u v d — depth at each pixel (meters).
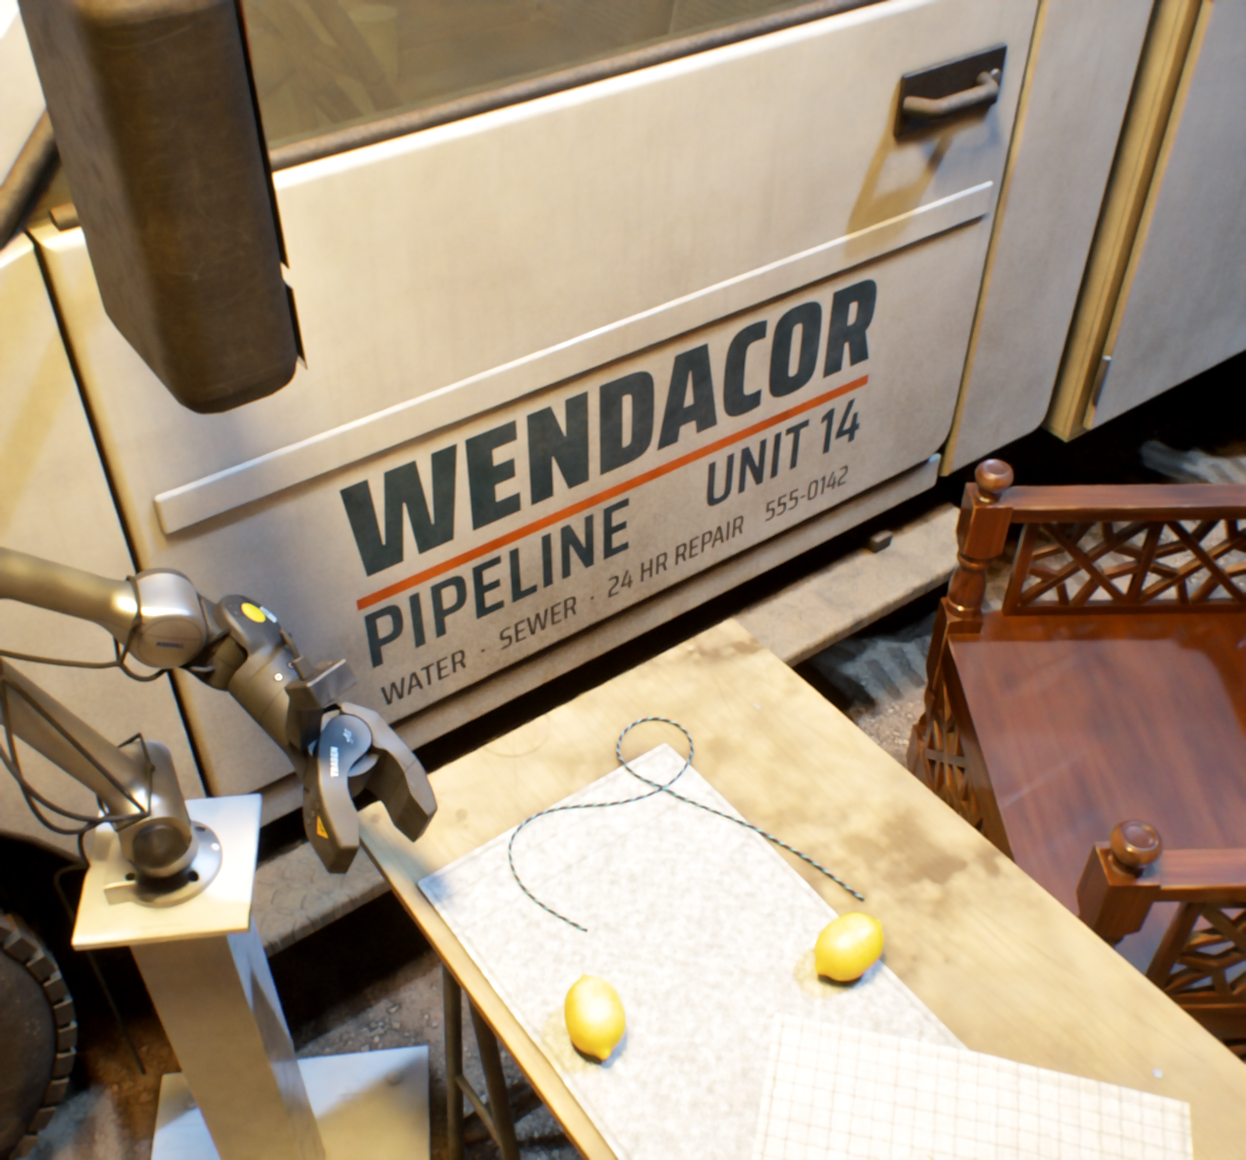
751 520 2.005
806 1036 1.199
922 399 2.099
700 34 1.480
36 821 1.511
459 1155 1.891
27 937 1.625
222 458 1.385
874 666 2.673
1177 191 2.147
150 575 1.180
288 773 1.710
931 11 1.639
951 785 2.153
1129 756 1.943
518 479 1.661
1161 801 1.881
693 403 1.778
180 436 1.341
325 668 1.096
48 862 2.326
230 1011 1.485
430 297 1.429
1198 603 2.153
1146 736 1.972
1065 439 2.438
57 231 1.174
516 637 1.828
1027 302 2.125
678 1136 1.132
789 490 2.021
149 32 0.799
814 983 1.240
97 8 0.784
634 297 1.608
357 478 1.507
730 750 1.458
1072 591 2.838
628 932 1.282
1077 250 2.128
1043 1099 1.156
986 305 2.062
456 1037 1.598
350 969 2.165
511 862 1.339
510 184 1.410
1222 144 2.149
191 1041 1.516
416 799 1.170
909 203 1.816
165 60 0.813
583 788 1.414
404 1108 1.976
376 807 1.402
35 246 1.184
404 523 1.588
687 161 1.539
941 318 2.009
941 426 2.176
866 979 1.243
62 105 0.901
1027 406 2.305
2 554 1.076
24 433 1.246
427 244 1.390
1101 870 1.491
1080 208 2.068
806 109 1.605
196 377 0.951
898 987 1.236
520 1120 1.975
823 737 1.472
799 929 1.283
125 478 1.331
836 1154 1.118
